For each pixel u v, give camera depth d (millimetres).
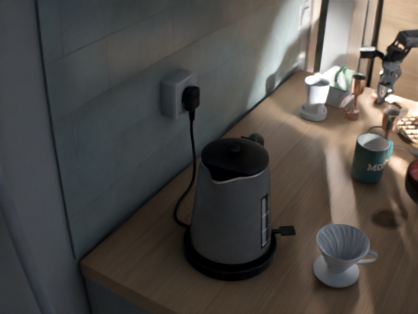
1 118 712
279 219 1091
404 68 2605
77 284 1010
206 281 940
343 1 2619
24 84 732
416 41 1413
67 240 940
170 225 1066
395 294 914
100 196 981
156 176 1144
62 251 936
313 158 1288
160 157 1134
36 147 796
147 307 918
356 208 1126
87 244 989
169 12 988
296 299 907
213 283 936
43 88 770
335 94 1495
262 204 896
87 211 958
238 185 855
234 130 1390
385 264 980
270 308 889
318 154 1304
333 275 938
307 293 919
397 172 1246
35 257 871
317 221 1087
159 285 927
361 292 920
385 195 1167
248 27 1315
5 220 724
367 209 1124
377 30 2739
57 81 782
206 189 882
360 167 1187
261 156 886
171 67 1059
